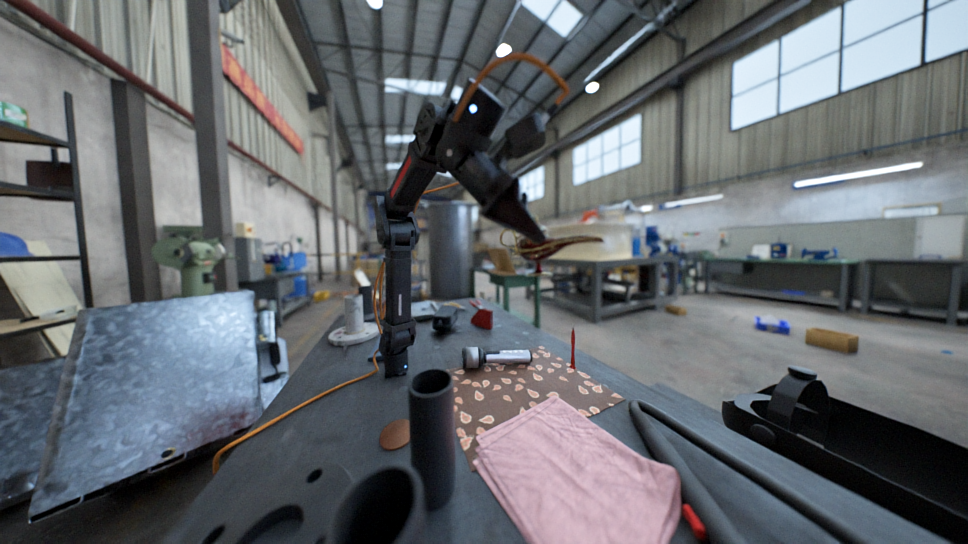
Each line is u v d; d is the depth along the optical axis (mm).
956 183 3231
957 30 3191
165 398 849
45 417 881
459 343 692
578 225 3165
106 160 1767
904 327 2432
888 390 1421
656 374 1699
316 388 475
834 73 4169
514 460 302
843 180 4108
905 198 3588
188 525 235
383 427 368
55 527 775
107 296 1742
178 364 913
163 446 791
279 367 1370
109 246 1769
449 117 264
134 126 1895
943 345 1986
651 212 7267
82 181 1618
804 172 4513
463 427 364
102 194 1735
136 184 1898
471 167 275
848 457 391
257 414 973
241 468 299
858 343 1944
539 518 236
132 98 1884
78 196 1290
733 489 261
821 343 2054
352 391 464
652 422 367
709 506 223
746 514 236
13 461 800
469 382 487
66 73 1544
